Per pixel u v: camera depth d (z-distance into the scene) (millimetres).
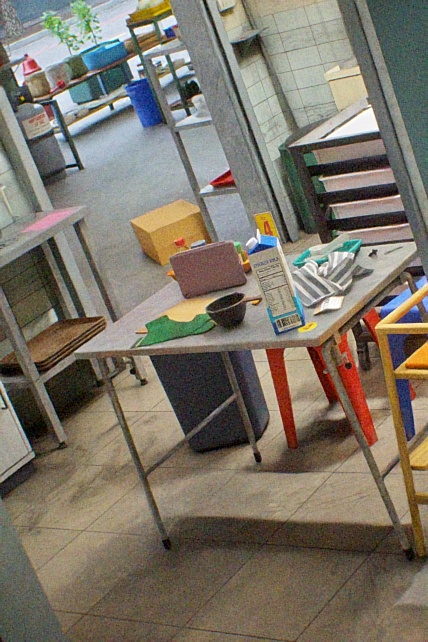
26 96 10565
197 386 4574
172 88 13283
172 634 3630
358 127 4891
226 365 4322
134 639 3671
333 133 4776
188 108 11224
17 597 1867
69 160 11324
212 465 4571
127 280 7151
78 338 5281
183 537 4143
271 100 6814
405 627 3298
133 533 4284
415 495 3508
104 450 5020
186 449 4774
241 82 6526
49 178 10570
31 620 1885
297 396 4891
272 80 6814
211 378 4549
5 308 4977
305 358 5220
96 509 4550
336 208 4709
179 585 3869
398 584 3490
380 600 3448
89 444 5127
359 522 3865
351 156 4579
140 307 4026
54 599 4043
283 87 6796
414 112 862
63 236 5569
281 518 4046
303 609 3529
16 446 4952
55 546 4385
